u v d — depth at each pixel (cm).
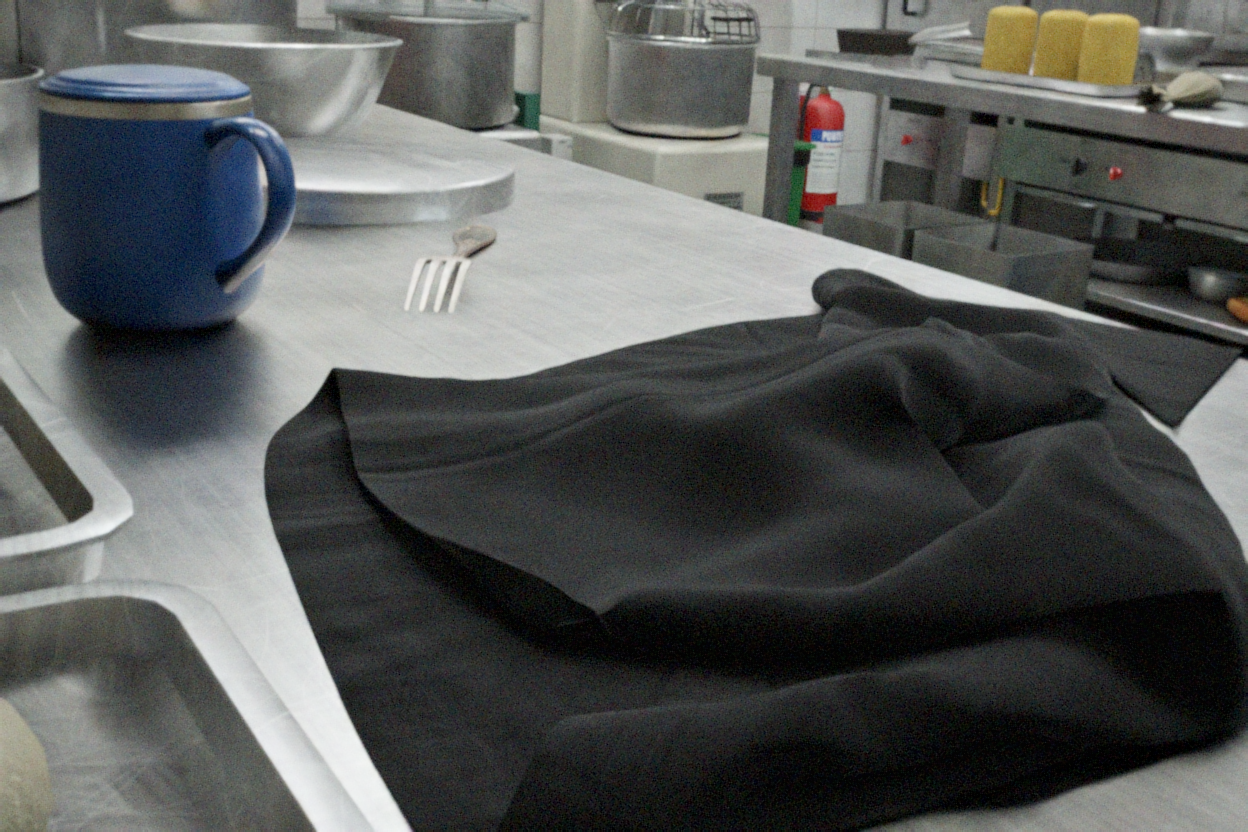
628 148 357.2
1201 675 31.0
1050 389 46.4
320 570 36.3
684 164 352.4
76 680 29.5
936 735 27.6
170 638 29.3
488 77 323.0
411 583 35.8
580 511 40.7
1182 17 438.8
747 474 39.8
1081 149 392.0
